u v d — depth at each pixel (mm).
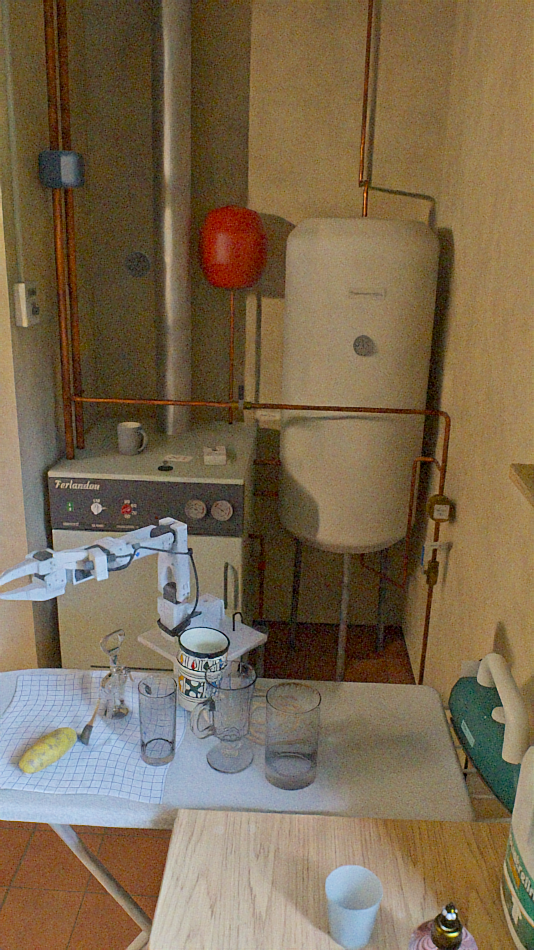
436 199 2741
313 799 1053
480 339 2071
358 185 2686
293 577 3000
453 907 711
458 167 2439
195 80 2646
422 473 2919
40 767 1072
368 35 2539
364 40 2587
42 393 2351
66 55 2144
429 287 2403
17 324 2094
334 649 3090
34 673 1327
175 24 2311
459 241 2389
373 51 2596
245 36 2596
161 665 2471
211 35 2599
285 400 2591
